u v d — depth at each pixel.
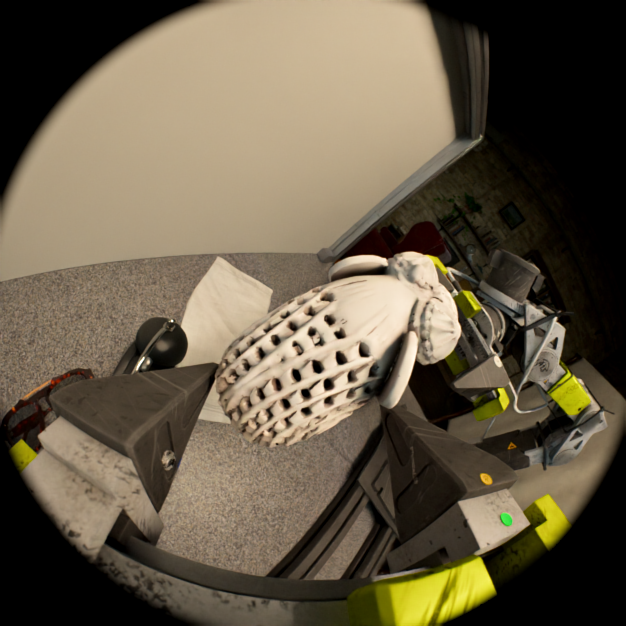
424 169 0.496
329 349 0.058
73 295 0.204
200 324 0.335
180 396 0.053
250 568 0.175
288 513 0.259
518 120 1.683
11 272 0.123
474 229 2.628
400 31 0.127
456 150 0.428
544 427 0.213
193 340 0.314
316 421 0.064
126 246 0.264
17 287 0.135
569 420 0.181
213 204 0.310
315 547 0.213
